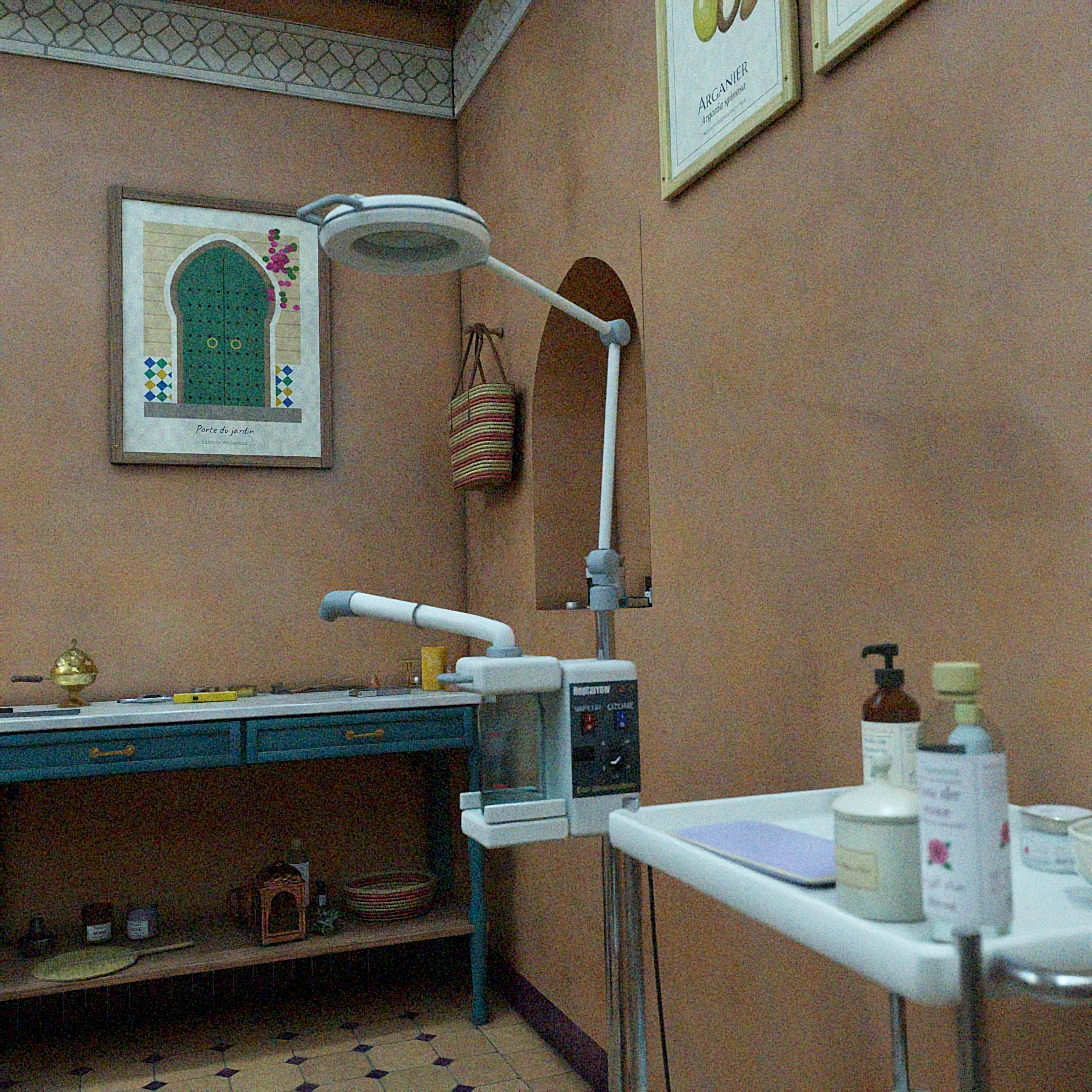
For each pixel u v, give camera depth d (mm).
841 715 1443
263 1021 2629
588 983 2241
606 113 2141
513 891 2677
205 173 2837
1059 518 1105
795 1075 1546
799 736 1534
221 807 2751
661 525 1927
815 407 1496
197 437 2776
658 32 1890
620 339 1525
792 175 1544
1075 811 923
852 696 1421
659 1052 1942
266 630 2821
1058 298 1105
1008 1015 1171
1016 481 1159
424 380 3025
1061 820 898
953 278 1246
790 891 770
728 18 1689
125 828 2664
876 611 1375
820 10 1450
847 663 1431
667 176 1863
